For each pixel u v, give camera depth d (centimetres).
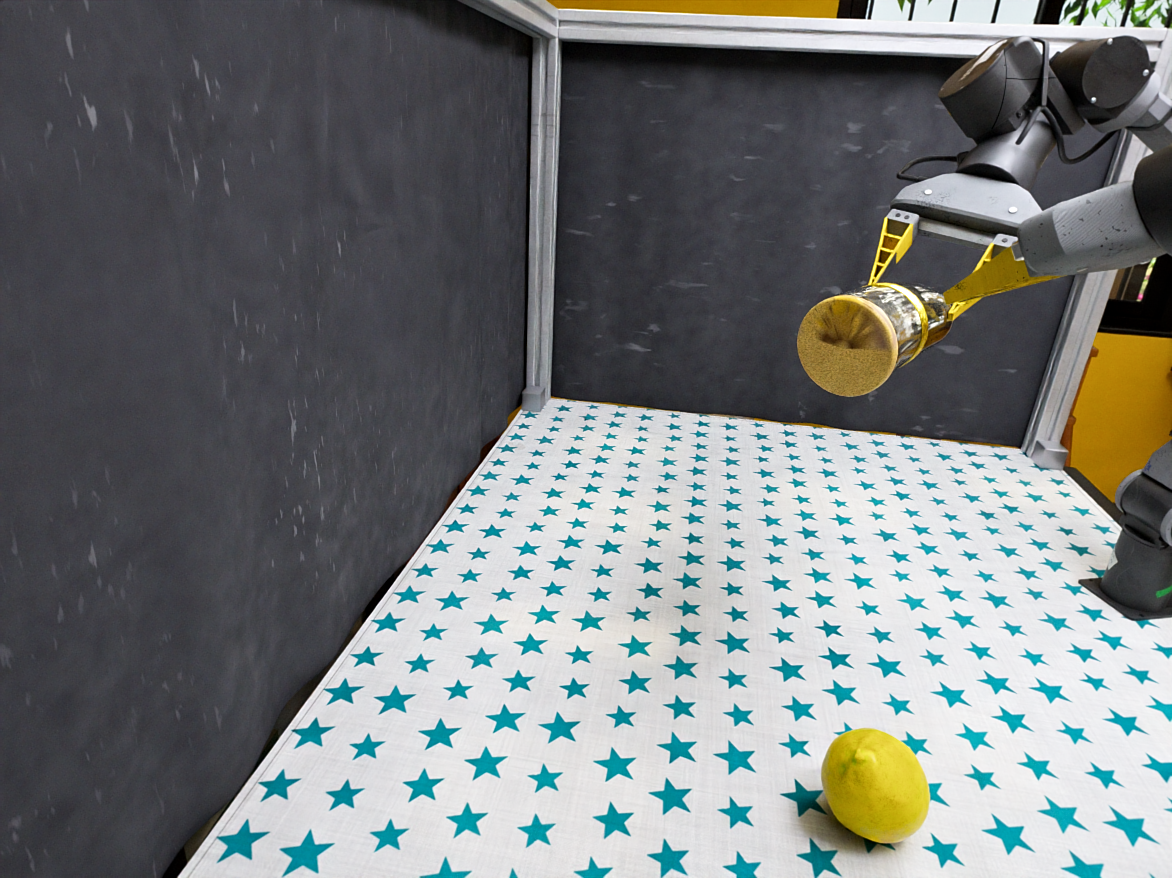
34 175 35.2
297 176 56.1
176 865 68.4
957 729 67.0
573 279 131.9
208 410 48.8
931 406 130.2
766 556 92.4
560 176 125.7
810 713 67.8
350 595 74.2
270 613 60.9
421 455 87.7
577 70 118.9
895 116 113.9
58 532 38.5
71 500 39.3
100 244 38.9
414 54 73.8
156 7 41.1
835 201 120.6
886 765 52.1
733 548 93.7
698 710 67.3
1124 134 108.6
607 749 62.5
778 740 64.5
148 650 46.5
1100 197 40.9
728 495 107.3
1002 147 63.8
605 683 69.9
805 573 89.3
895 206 67.0
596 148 123.0
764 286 127.7
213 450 49.8
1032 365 124.9
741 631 78.3
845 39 107.5
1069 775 62.9
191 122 45.1
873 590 86.8
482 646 73.8
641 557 90.6
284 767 59.2
